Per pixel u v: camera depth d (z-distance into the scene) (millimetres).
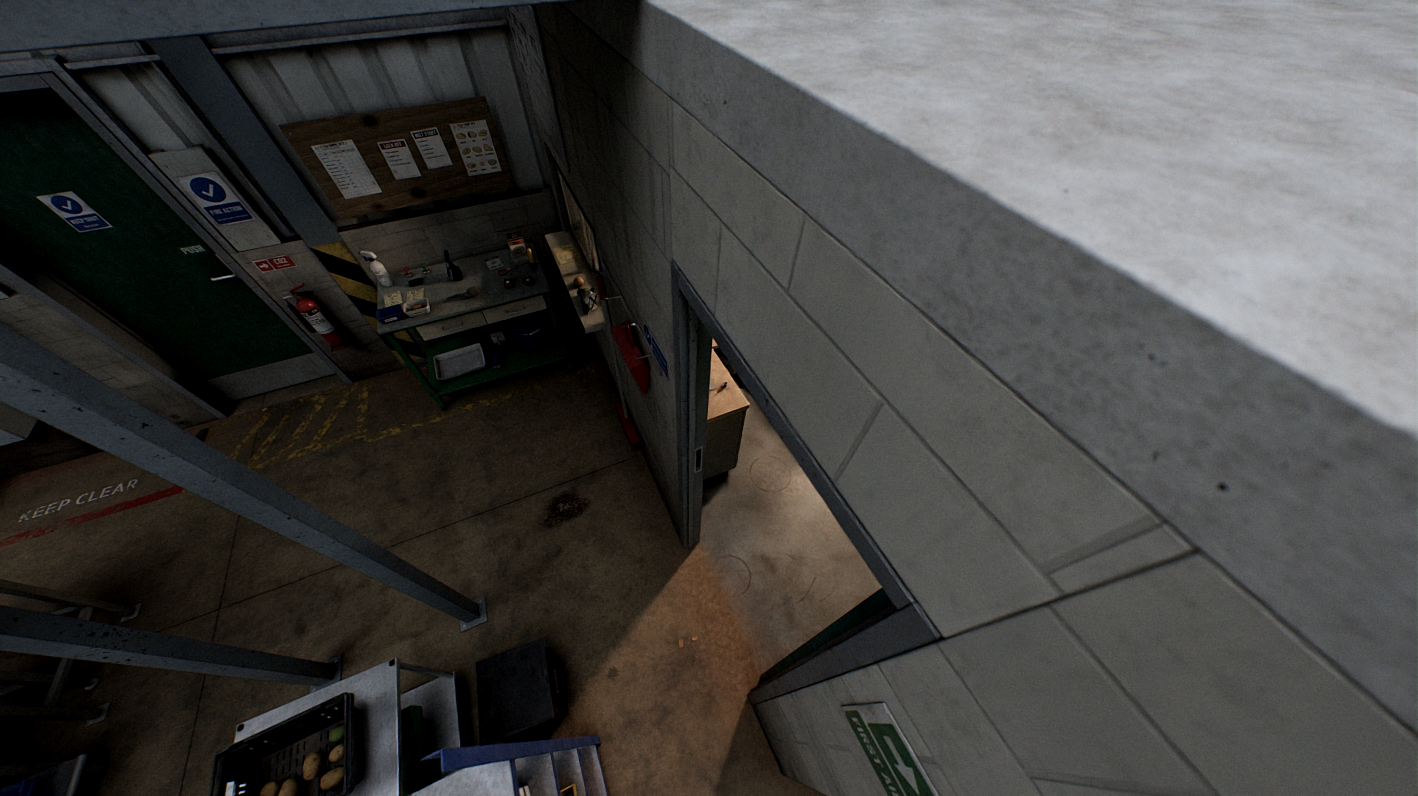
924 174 374
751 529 2770
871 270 470
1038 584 401
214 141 2231
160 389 2991
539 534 2757
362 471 3040
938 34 607
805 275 583
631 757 2079
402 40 2260
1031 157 366
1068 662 399
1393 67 510
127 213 2389
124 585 2574
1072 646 389
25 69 1837
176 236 2543
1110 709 375
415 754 1732
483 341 3552
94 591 2553
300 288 2877
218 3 590
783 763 1925
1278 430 232
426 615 2467
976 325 375
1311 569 237
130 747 2109
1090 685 385
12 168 2112
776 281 658
